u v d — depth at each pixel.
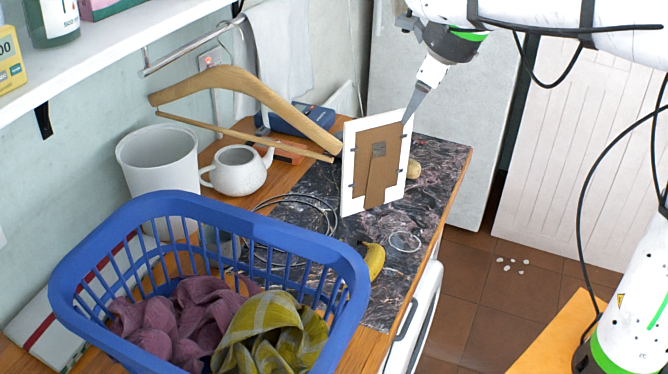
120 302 0.747
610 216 2.067
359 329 0.839
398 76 2.080
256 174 1.090
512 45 1.808
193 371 0.703
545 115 1.965
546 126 1.988
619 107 1.806
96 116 0.897
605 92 1.805
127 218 0.756
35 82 0.516
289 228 0.735
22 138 0.745
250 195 1.122
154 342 0.698
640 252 0.713
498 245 2.340
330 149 0.882
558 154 2.030
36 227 0.819
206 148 1.270
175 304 0.836
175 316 0.803
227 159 1.169
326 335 0.736
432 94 2.060
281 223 0.744
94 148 0.914
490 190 2.442
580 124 1.919
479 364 1.807
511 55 1.831
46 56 0.578
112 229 0.728
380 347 0.810
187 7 0.724
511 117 2.659
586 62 1.774
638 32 0.490
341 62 1.976
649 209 1.970
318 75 1.806
